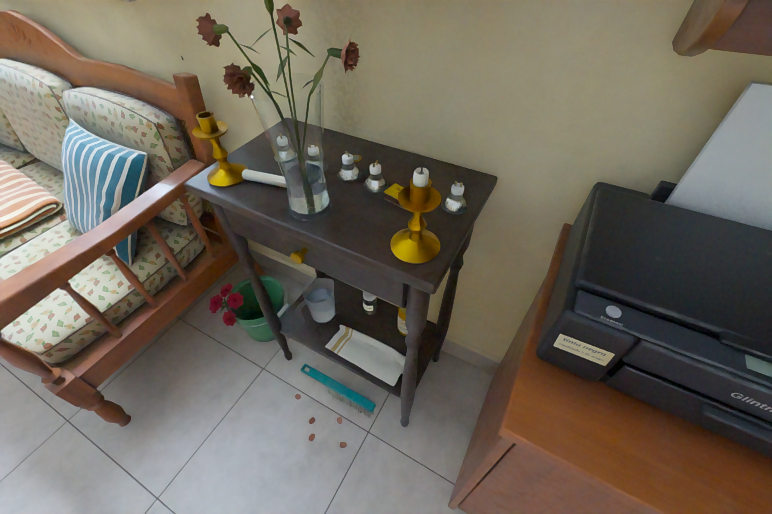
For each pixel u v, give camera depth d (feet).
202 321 4.706
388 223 2.081
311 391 4.055
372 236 2.008
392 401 3.968
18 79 3.897
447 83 2.212
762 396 1.212
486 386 4.071
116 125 3.395
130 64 3.707
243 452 3.641
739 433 1.343
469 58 2.056
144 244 3.810
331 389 3.871
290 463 3.568
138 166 3.335
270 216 2.135
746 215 1.693
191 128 3.335
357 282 2.238
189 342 4.498
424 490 3.400
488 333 3.704
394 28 2.154
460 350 4.153
